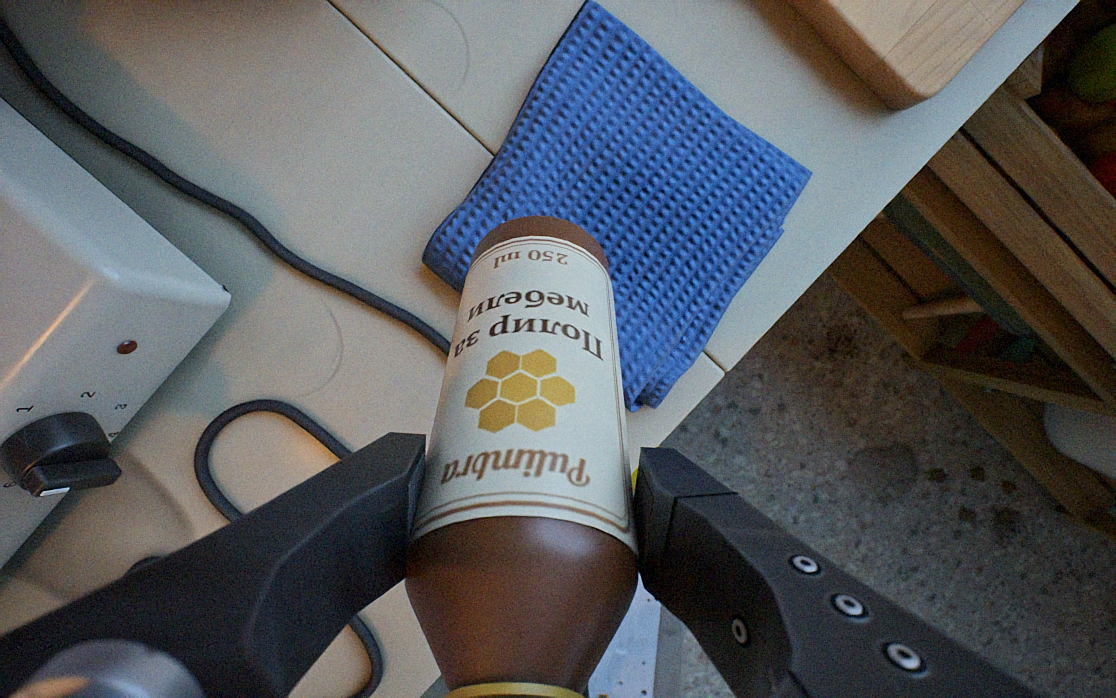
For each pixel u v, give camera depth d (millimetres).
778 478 1203
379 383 291
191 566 78
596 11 271
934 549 1232
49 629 65
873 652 73
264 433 292
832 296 1165
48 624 66
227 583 75
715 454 1193
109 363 233
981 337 1050
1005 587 1247
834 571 90
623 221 280
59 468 223
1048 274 669
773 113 283
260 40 271
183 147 275
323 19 271
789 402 1186
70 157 254
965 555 1236
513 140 268
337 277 280
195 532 296
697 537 106
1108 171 571
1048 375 847
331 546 94
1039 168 552
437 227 283
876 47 259
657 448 133
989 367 955
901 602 1243
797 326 1169
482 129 279
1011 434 1135
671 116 276
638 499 130
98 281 207
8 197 203
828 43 277
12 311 207
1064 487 1151
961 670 71
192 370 287
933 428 1202
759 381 1179
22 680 58
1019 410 1131
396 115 277
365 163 279
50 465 222
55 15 267
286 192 279
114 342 227
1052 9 281
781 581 86
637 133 273
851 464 1205
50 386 219
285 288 284
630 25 276
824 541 1222
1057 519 1233
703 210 278
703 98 276
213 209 279
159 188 277
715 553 100
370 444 121
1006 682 70
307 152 278
